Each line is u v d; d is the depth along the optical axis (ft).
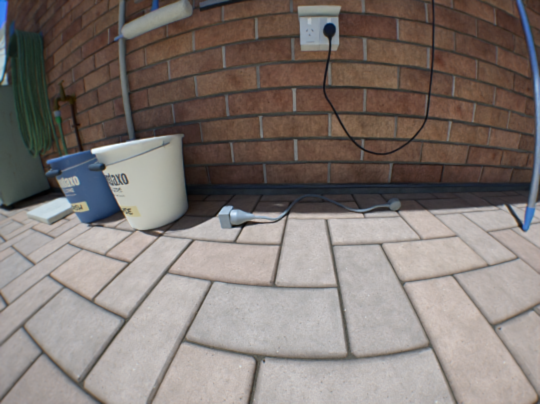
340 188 2.118
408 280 0.870
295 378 0.470
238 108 1.828
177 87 1.747
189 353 0.523
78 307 0.555
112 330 0.518
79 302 0.584
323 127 1.863
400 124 1.782
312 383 0.451
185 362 0.485
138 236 1.279
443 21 1.288
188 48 1.580
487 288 0.672
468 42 1.327
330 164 2.018
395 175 2.004
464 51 1.382
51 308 0.473
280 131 1.898
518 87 1.392
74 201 1.261
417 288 0.796
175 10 1.179
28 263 0.672
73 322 0.469
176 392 0.372
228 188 2.175
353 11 1.387
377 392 0.394
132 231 1.364
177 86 1.743
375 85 1.652
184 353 0.519
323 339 0.613
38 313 0.406
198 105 1.827
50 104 1.774
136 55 1.583
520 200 1.586
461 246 1.040
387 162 1.979
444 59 1.458
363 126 1.827
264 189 2.179
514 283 0.632
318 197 2.027
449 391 0.327
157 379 0.396
